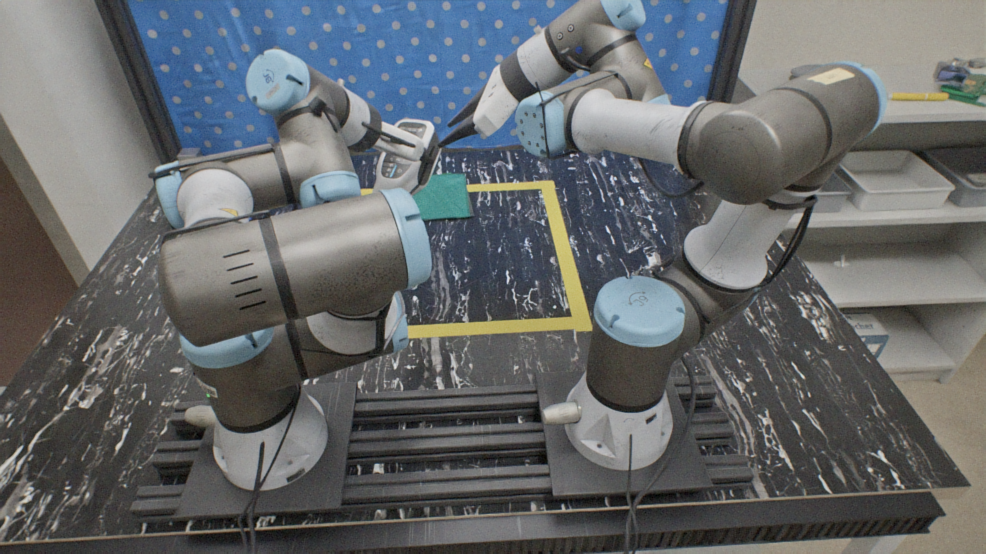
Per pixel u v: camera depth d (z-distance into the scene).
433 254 1.069
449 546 0.669
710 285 0.628
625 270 1.026
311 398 0.747
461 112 0.817
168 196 0.541
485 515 0.688
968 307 1.728
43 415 0.805
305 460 0.681
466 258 1.059
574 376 0.797
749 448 0.749
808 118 0.443
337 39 1.218
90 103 1.259
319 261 0.393
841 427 0.771
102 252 1.368
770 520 0.679
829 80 0.476
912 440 0.754
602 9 0.633
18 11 1.065
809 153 0.444
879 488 0.704
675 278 0.646
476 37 1.223
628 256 1.056
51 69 1.144
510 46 1.238
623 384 0.624
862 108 0.479
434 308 0.959
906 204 1.445
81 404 0.819
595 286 0.994
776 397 0.810
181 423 0.764
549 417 0.687
